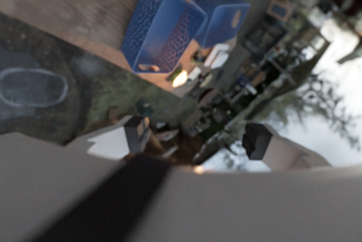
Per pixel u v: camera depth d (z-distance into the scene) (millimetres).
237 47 3003
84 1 208
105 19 278
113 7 265
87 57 943
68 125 1354
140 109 2035
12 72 540
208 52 804
